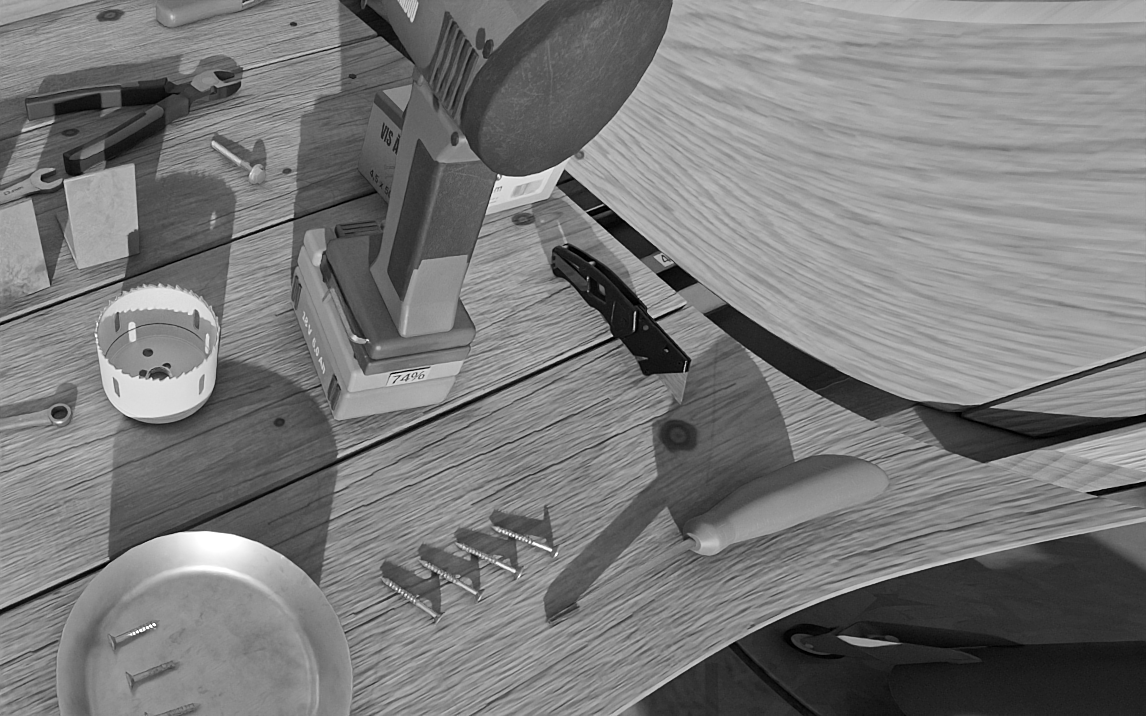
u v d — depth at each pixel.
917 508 0.413
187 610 0.372
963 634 1.097
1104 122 0.439
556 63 0.226
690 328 0.483
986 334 0.470
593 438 0.439
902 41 0.463
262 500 0.420
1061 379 0.467
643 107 0.549
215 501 0.420
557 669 0.370
